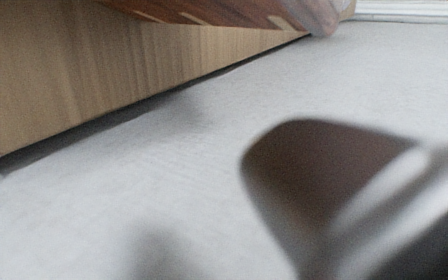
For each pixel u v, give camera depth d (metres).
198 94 0.261
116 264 0.101
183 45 0.227
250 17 0.125
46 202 0.131
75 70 0.158
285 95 0.255
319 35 0.128
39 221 0.120
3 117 0.135
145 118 0.215
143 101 0.247
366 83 0.282
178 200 0.131
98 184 0.142
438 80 0.286
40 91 0.146
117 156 0.166
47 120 0.153
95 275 0.097
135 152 0.170
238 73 0.323
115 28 0.172
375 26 0.668
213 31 0.255
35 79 0.142
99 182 0.144
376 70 0.324
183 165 0.156
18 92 0.137
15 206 0.129
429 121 0.201
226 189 0.137
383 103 0.233
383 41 0.489
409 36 0.531
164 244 0.108
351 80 0.291
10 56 0.131
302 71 0.326
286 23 0.124
